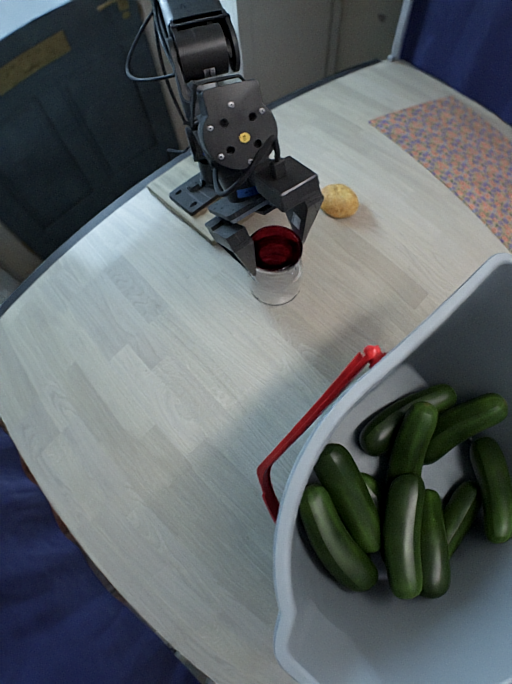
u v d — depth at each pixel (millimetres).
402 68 739
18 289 542
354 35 1064
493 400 326
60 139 1025
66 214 1317
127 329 506
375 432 401
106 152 1239
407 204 568
